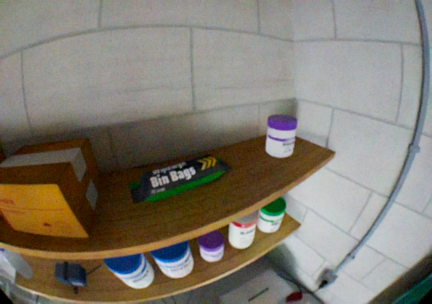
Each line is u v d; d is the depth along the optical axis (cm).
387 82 26.0
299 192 57.4
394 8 17.8
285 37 48.3
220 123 43.9
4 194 7.5
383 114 28.2
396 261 14.2
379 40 25.2
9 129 17.2
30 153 17.1
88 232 15.3
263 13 42.3
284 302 41.9
